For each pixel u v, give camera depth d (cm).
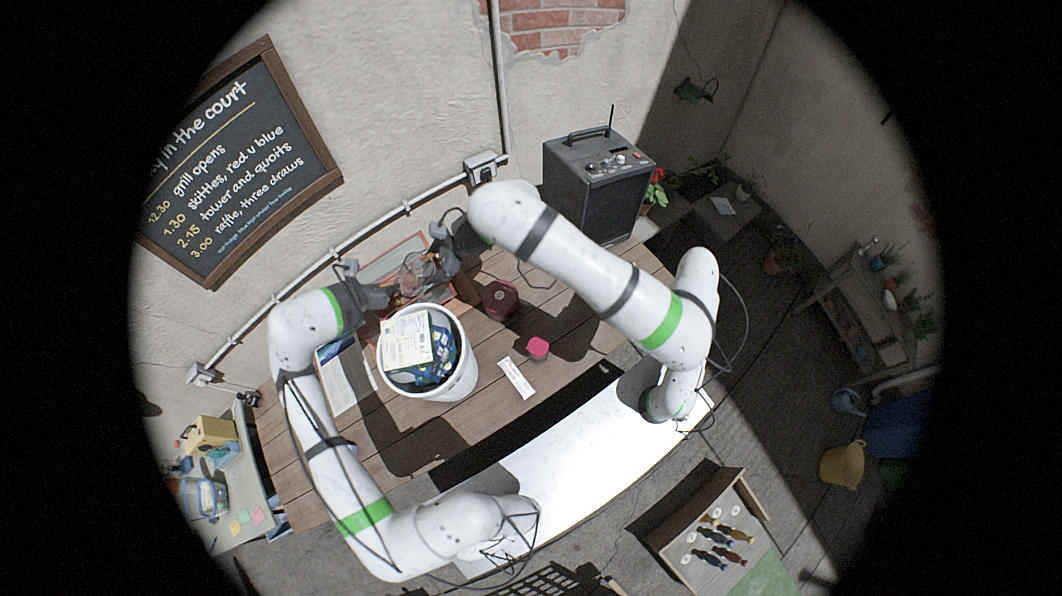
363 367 95.3
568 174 79.1
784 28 82.3
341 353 97.5
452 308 103.0
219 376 73.6
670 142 154.9
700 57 96.8
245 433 79.4
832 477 109.2
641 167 77.4
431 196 96.6
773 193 182.4
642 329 48.3
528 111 88.6
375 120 60.1
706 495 121.3
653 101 114.5
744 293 189.4
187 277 43.5
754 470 135.1
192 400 65.5
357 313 48.4
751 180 185.1
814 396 151.0
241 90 27.6
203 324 56.3
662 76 100.8
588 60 78.8
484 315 103.7
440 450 84.1
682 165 190.4
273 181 50.3
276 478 73.1
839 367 158.2
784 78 109.6
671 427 98.1
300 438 37.5
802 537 104.8
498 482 91.5
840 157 108.0
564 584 113.6
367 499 36.3
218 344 66.0
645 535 125.3
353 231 85.1
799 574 90.9
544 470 93.4
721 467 136.9
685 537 118.4
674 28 75.5
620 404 102.9
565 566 119.3
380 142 66.9
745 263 201.3
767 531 114.1
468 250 61.2
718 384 162.1
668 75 101.5
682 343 48.5
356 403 89.6
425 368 64.8
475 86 69.4
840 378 154.0
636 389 105.0
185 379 58.2
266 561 97.1
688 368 51.2
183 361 54.4
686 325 48.2
